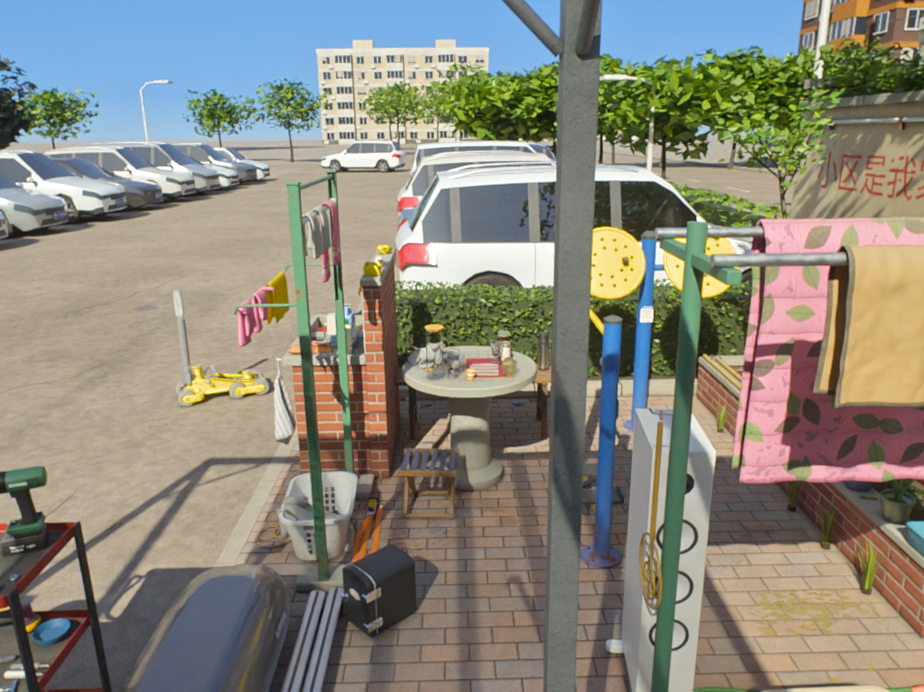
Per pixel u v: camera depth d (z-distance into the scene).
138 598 3.227
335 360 4.099
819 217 5.218
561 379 1.286
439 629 3.006
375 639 2.950
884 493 3.214
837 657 2.823
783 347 2.115
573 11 1.114
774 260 1.616
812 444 2.222
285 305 2.901
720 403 5.080
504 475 4.349
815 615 3.067
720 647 2.884
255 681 2.423
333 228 3.504
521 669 2.777
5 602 1.944
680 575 2.389
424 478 4.322
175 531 3.771
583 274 1.232
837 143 4.959
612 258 4.563
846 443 2.222
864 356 1.665
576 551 1.387
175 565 3.472
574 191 1.192
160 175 21.613
